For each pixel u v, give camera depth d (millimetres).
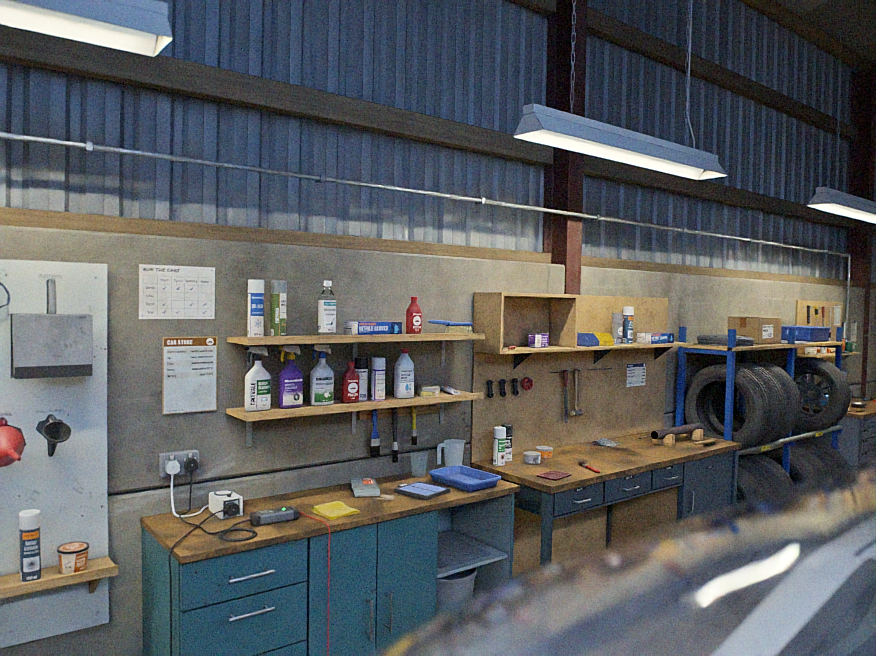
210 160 2707
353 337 2951
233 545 2366
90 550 2501
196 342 2746
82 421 2469
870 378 7185
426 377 3486
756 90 5684
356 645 2716
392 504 2890
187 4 2877
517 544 3906
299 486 3067
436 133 3617
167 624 2393
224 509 2633
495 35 3978
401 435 3405
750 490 4494
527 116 3031
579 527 4241
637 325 4541
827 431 5412
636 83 4787
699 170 3984
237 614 2400
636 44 4647
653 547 4155
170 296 2680
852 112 7085
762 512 4488
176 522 2588
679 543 3989
